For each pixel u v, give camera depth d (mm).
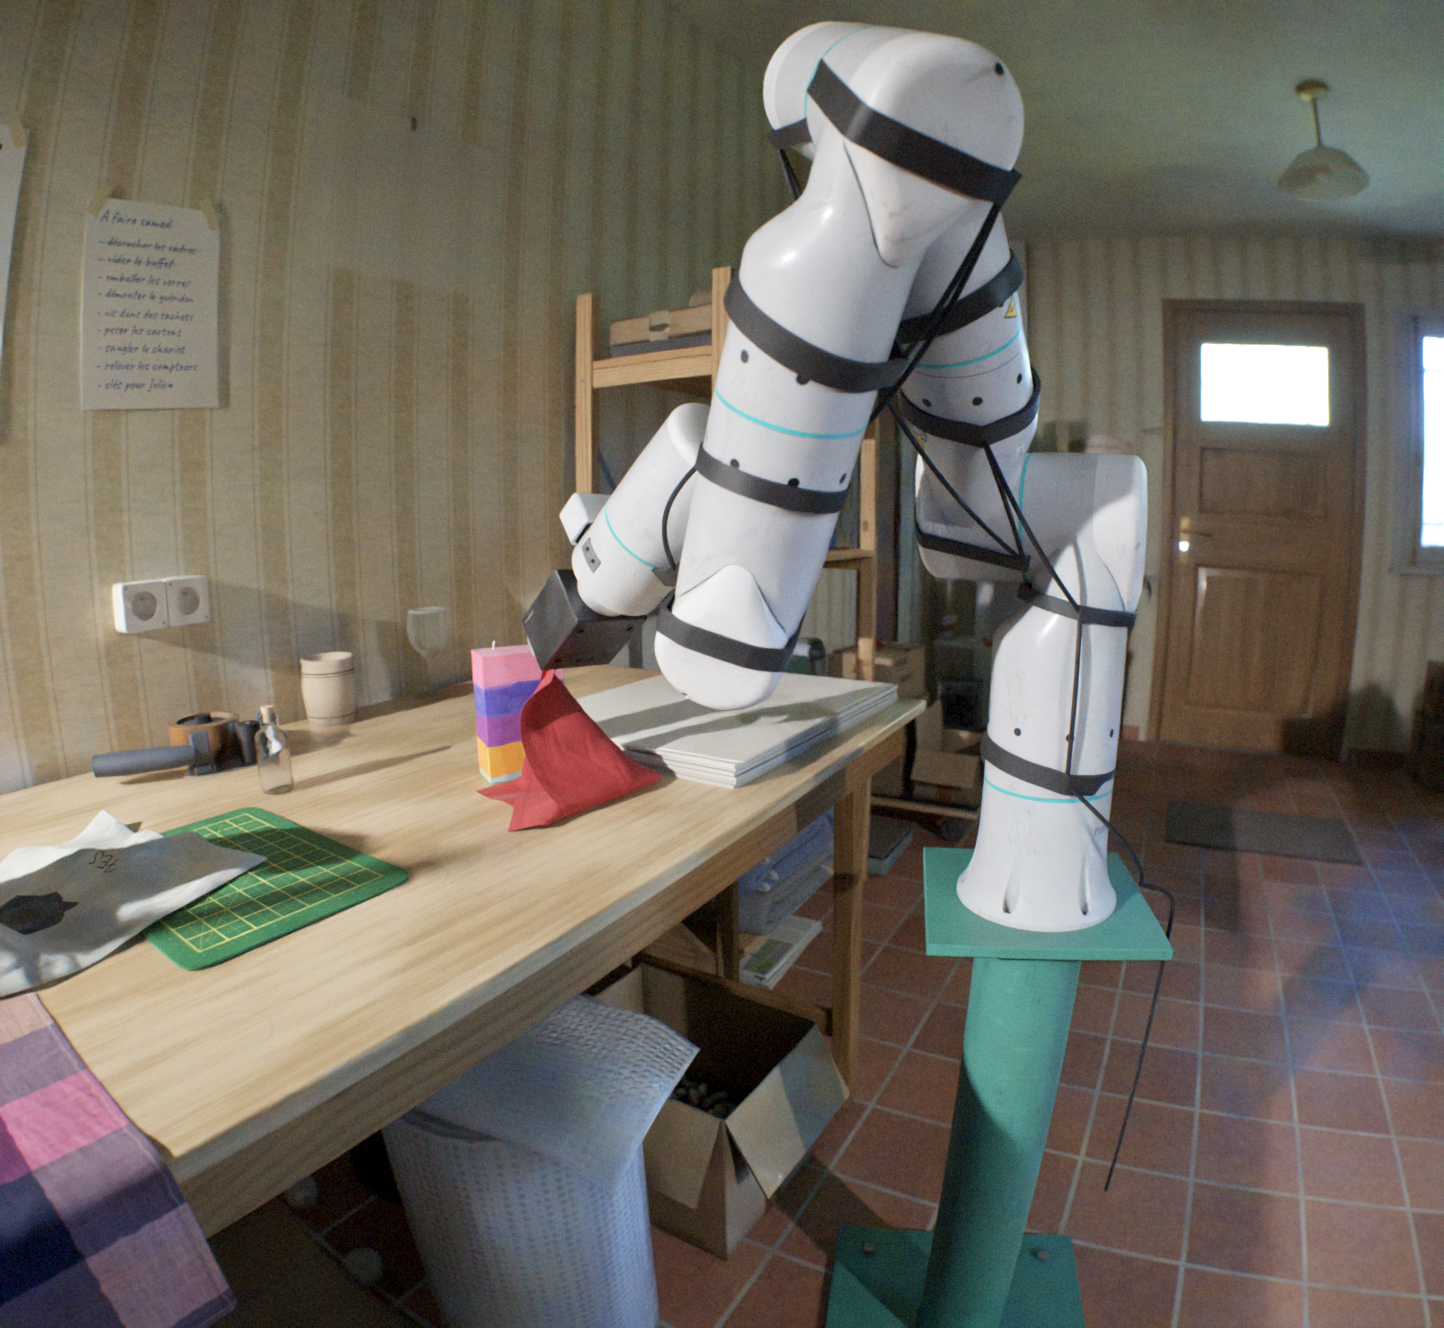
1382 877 2155
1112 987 1752
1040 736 685
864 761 1192
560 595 781
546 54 1463
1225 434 3424
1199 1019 1584
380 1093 463
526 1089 757
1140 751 3662
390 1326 767
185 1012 430
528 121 1460
